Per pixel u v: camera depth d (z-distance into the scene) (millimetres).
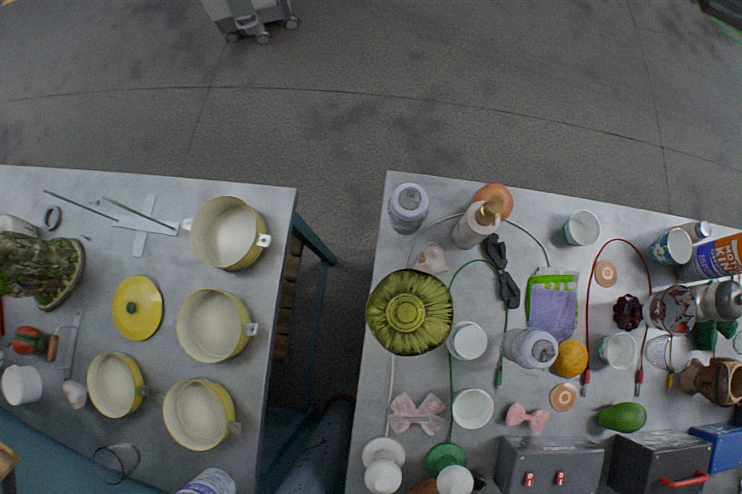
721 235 690
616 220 700
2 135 1705
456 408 621
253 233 700
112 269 688
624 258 682
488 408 594
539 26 1772
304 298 1464
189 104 1680
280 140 1620
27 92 1774
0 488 359
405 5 1800
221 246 695
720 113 1667
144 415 620
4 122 1729
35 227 713
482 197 641
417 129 1623
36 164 1638
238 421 622
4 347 642
